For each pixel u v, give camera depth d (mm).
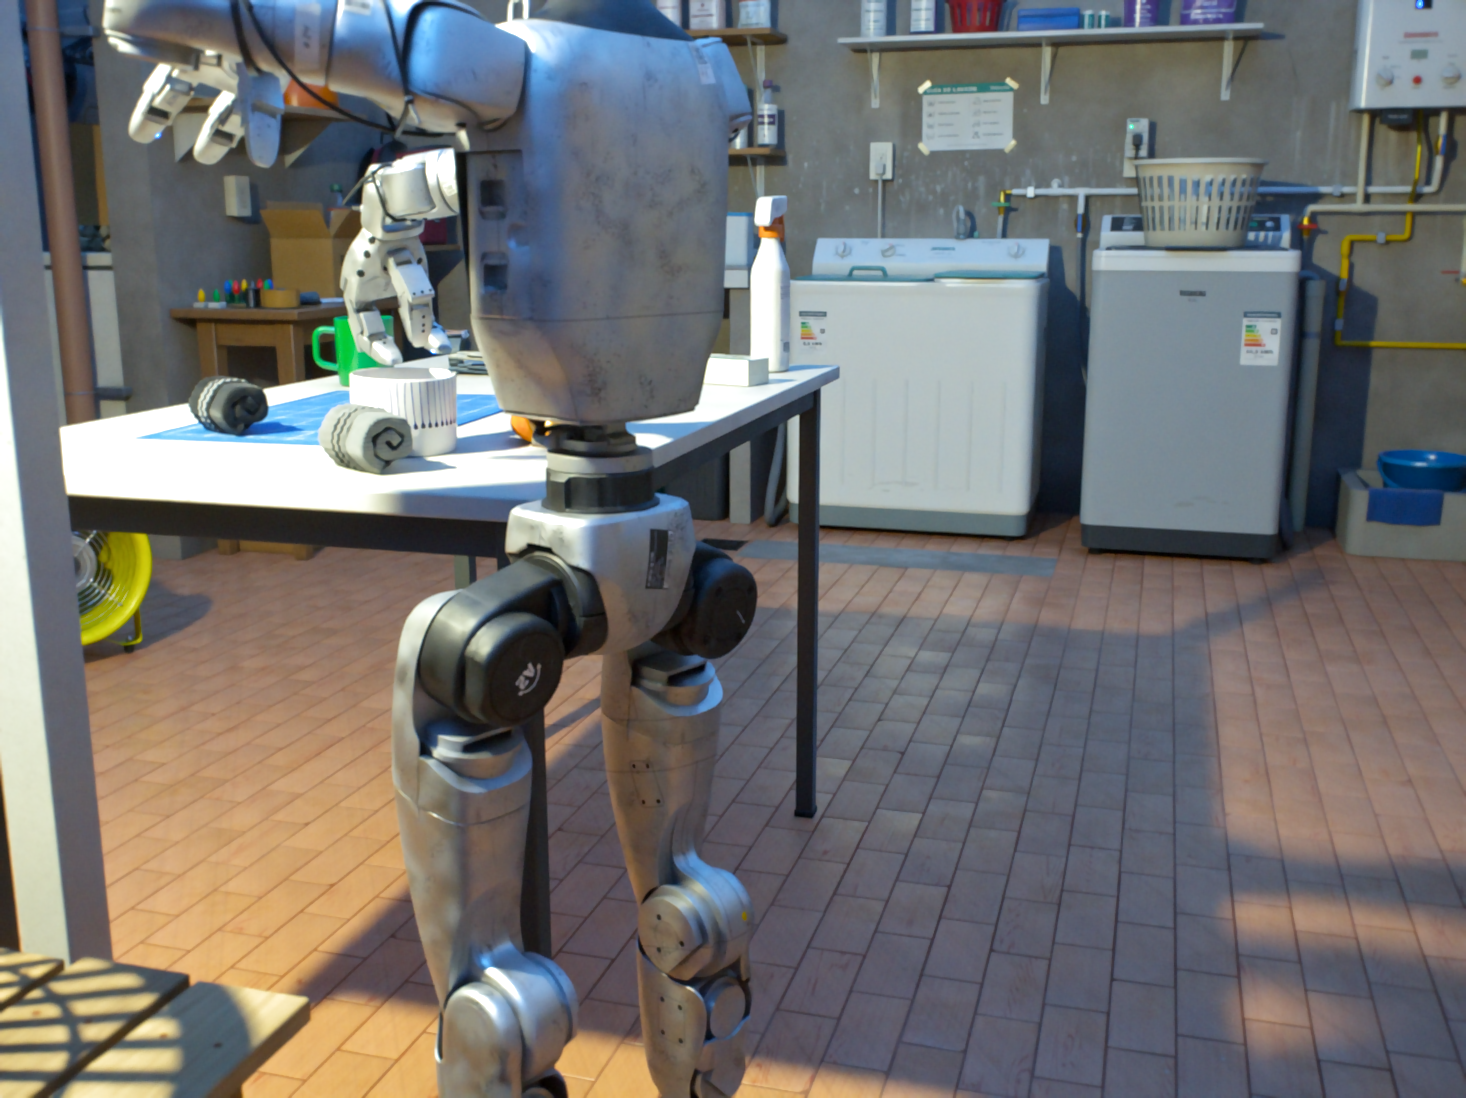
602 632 1150
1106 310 4222
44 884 1182
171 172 4219
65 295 4162
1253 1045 1797
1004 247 4766
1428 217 4539
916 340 4514
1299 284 4612
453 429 1481
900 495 4629
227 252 4494
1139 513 4315
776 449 4732
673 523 1178
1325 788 2605
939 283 4456
